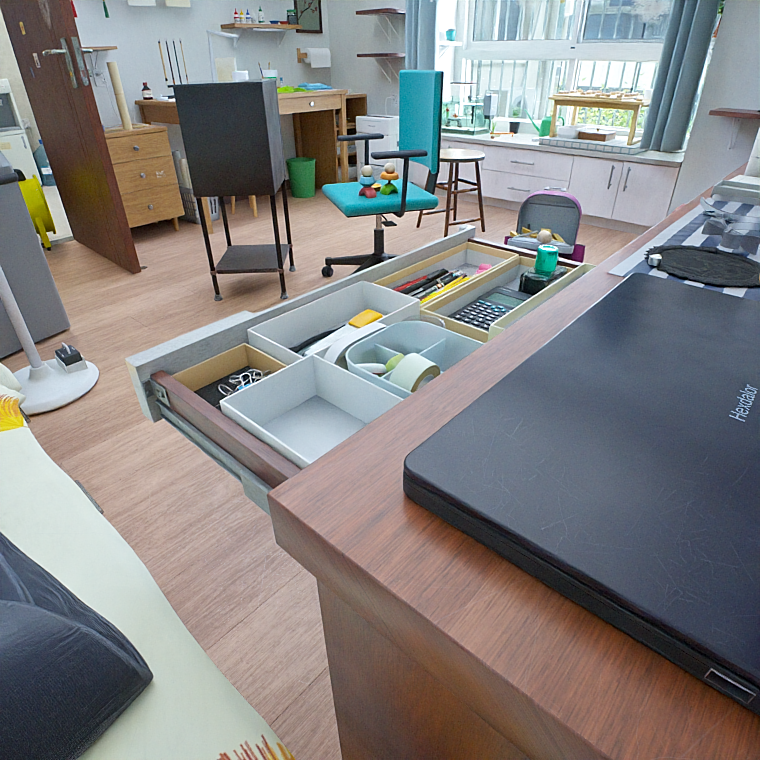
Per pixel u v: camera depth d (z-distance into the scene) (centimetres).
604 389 27.7
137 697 35.2
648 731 15.2
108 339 196.0
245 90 179.5
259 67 356.3
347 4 365.2
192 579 104.8
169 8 298.1
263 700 84.5
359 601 21.9
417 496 22.9
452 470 22.5
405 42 331.7
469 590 19.6
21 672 31.1
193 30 313.4
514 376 28.9
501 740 22.7
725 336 32.7
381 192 211.8
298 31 366.3
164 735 32.9
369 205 199.8
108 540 48.7
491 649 17.5
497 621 18.4
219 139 188.3
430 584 19.8
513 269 74.8
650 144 266.8
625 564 18.1
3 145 413.5
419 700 27.1
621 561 18.2
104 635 38.3
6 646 32.3
